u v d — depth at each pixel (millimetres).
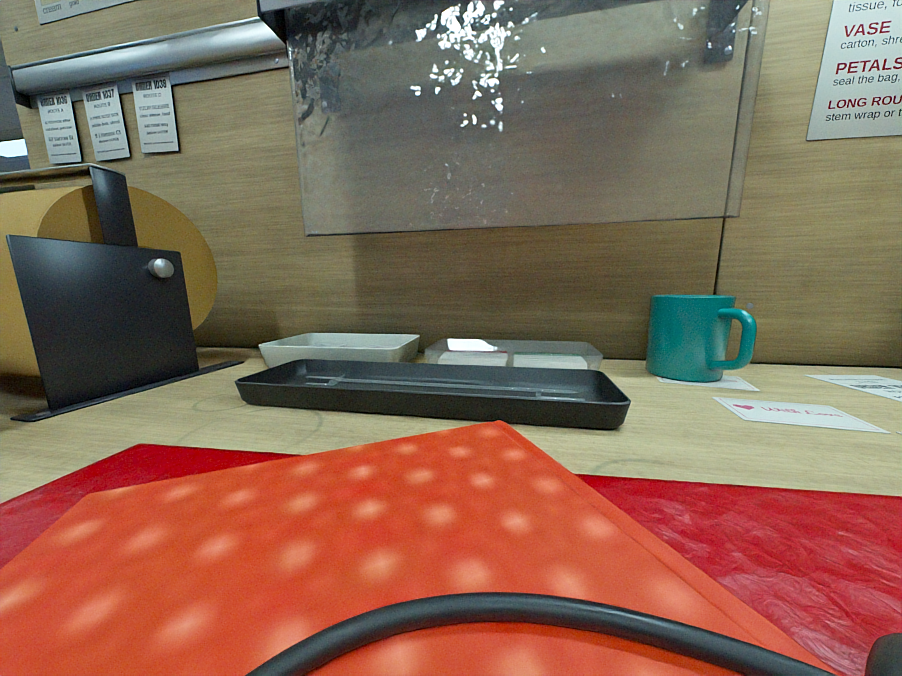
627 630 83
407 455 180
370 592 99
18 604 97
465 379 353
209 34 497
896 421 258
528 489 149
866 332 419
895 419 261
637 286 462
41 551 116
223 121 539
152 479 189
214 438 241
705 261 440
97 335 323
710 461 203
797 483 179
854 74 375
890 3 359
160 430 256
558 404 243
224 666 80
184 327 407
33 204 307
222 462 207
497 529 125
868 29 366
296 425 262
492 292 503
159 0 523
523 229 478
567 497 143
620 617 85
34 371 313
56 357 295
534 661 81
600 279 469
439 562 110
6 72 2489
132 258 351
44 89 579
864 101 378
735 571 125
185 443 234
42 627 90
